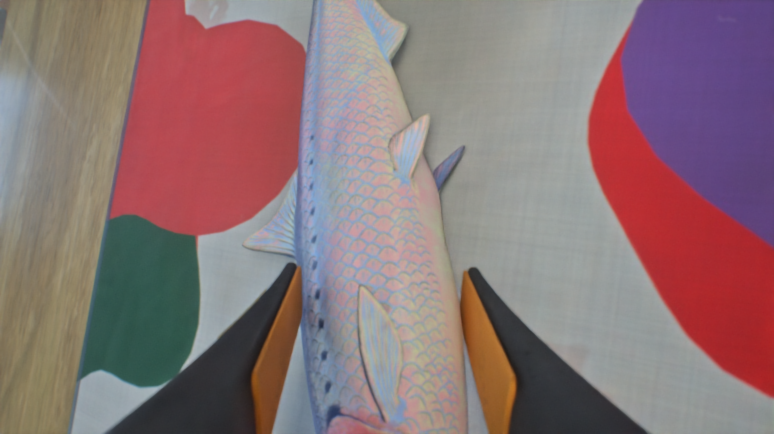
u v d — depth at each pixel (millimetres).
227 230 207
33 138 301
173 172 229
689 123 130
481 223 154
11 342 284
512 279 147
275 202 196
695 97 130
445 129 164
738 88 126
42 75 306
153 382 218
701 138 128
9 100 323
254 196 202
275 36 208
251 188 204
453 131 163
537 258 145
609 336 133
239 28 219
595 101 142
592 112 142
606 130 140
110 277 242
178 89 235
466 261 155
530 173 149
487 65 160
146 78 248
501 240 151
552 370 92
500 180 153
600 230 137
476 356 121
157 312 222
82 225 264
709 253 124
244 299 198
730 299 121
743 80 125
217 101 220
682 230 128
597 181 139
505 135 154
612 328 133
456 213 159
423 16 174
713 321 122
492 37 160
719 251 123
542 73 151
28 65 316
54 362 261
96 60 278
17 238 296
